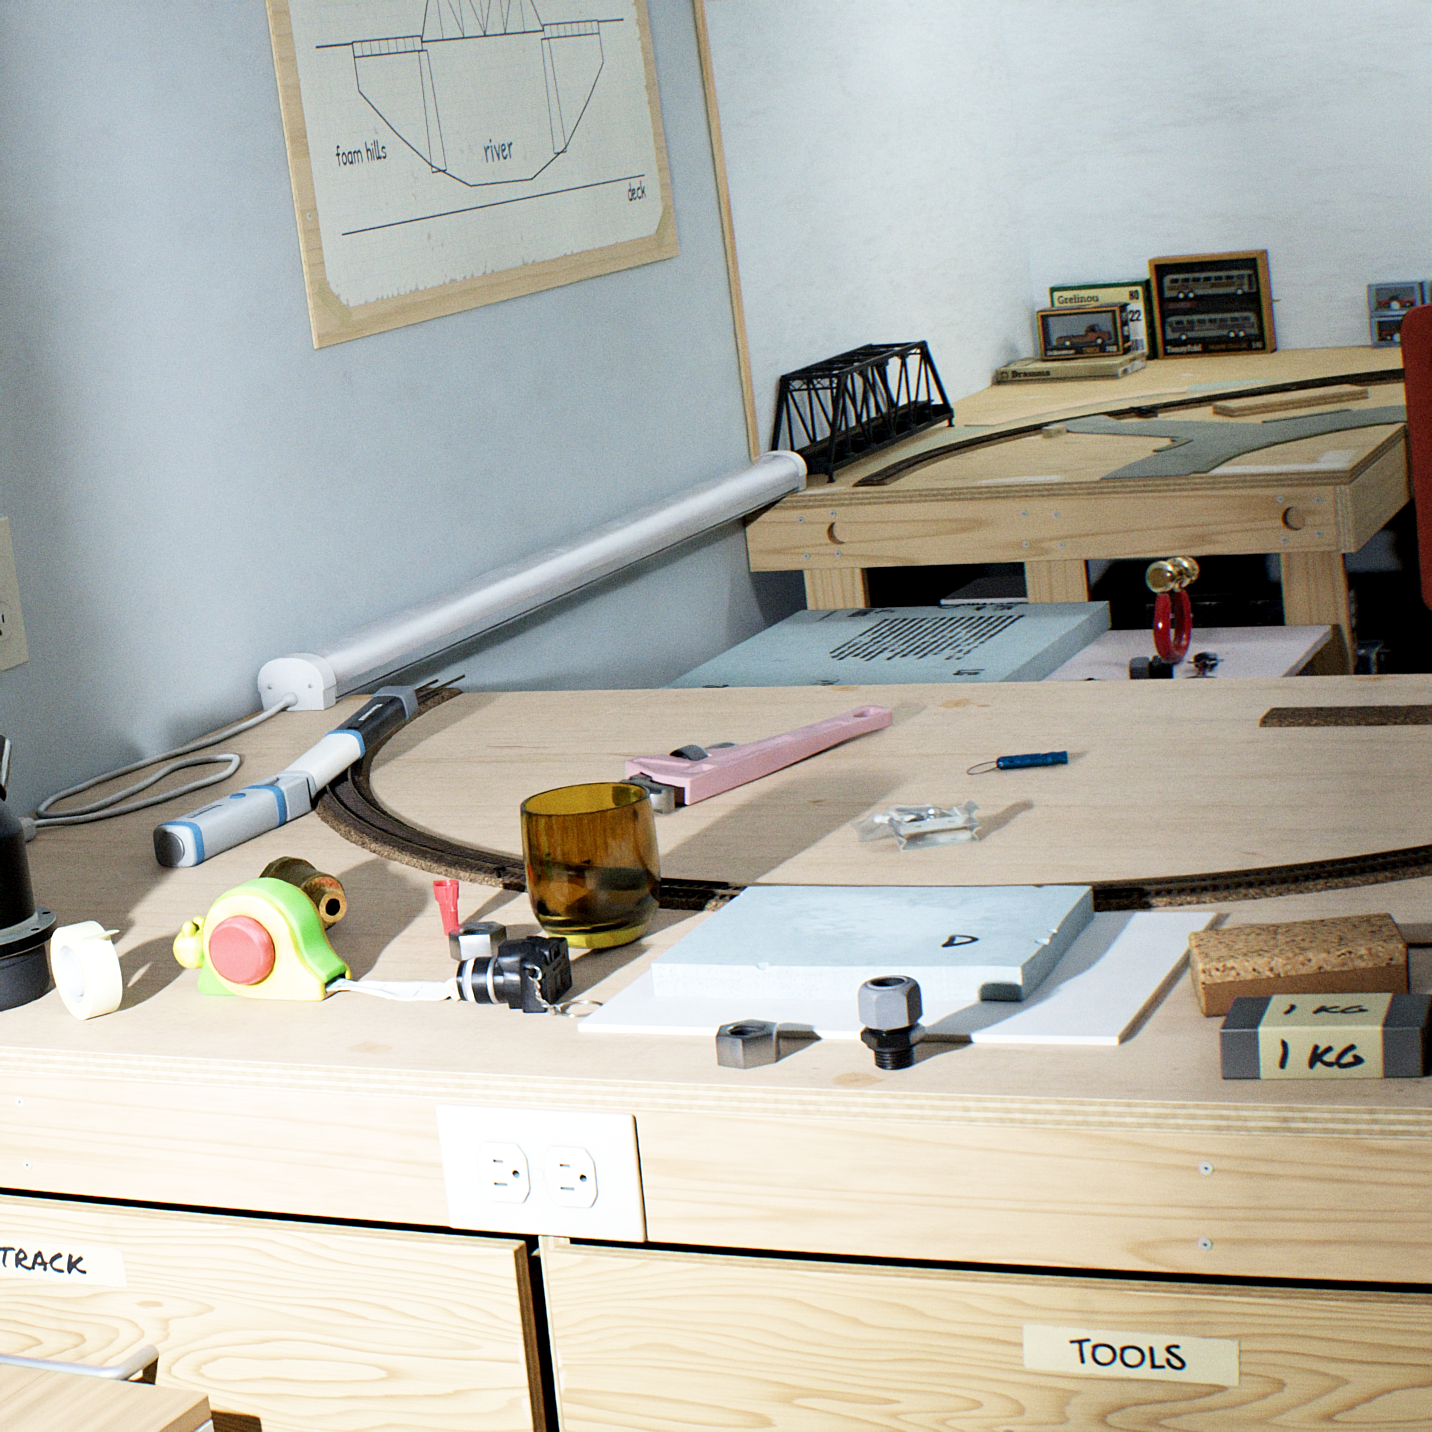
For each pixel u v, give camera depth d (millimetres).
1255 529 3201
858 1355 1494
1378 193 4139
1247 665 3030
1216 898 1689
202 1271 1710
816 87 3768
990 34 4353
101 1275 1750
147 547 2535
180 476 2577
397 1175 1643
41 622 2413
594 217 3222
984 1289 1448
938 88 4149
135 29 2534
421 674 2906
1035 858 1841
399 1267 1636
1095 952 1622
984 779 2055
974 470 3490
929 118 4112
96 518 2476
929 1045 1530
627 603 3279
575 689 3172
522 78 3095
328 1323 1670
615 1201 1565
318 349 2764
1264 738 2045
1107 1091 1420
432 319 2938
